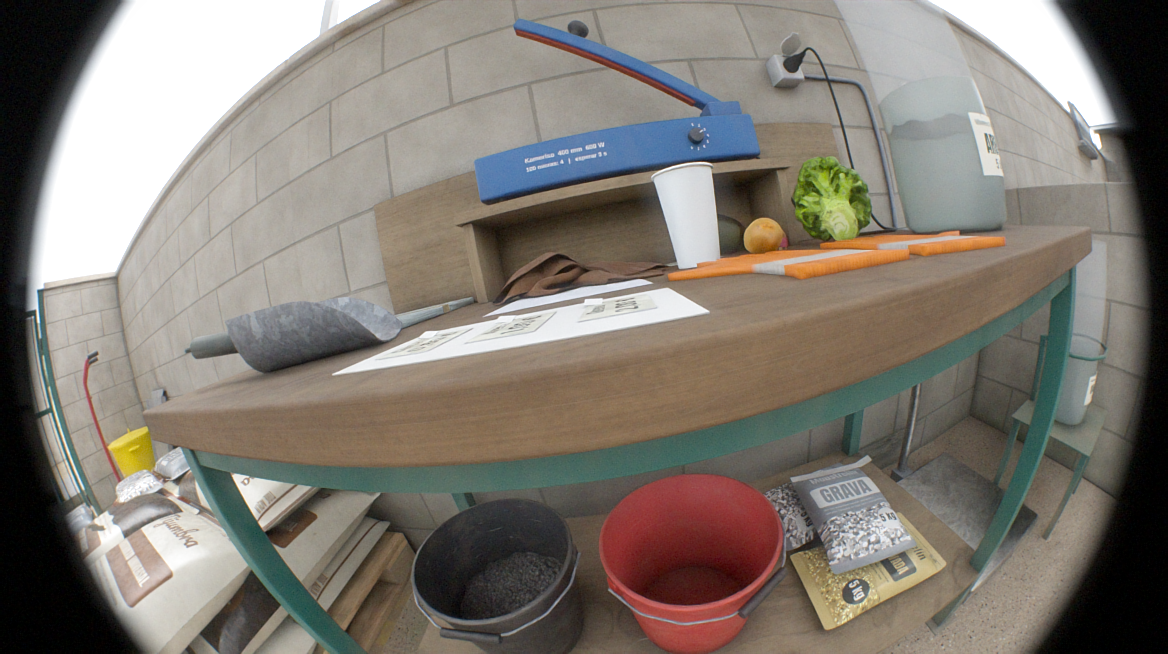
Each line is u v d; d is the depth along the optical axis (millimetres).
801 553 466
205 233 716
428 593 367
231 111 611
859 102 620
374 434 105
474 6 608
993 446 554
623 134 517
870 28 563
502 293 445
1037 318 428
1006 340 582
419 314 433
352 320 221
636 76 535
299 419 106
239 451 113
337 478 151
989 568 215
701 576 512
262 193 694
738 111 516
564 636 376
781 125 623
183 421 116
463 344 162
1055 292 116
